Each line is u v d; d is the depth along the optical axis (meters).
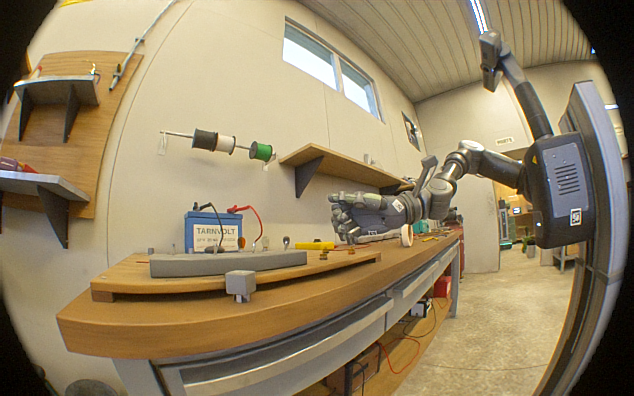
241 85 0.938
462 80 2.566
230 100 0.886
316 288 0.267
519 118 1.891
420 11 1.445
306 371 0.253
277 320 0.194
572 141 0.109
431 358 0.913
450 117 3.012
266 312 0.188
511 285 1.511
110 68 0.422
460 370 0.665
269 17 1.158
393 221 0.338
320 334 0.268
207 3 0.777
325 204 1.235
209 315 0.156
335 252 0.541
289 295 0.237
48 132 0.225
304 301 0.223
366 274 0.332
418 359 0.758
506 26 0.968
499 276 1.982
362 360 0.661
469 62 2.068
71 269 0.308
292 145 1.125
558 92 0.994
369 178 1.419
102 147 0.447
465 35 1.561
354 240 0.340
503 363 0.497
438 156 3.245
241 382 0.156
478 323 1.107
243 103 0.937
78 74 0.291
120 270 0.183
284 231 1.003
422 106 3.467
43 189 0.169
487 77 0.317
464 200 2.833
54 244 0.262
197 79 0.764
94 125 0.412
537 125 0.201
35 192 0.168
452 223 2.565
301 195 1.115
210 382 0.134
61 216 0.281
